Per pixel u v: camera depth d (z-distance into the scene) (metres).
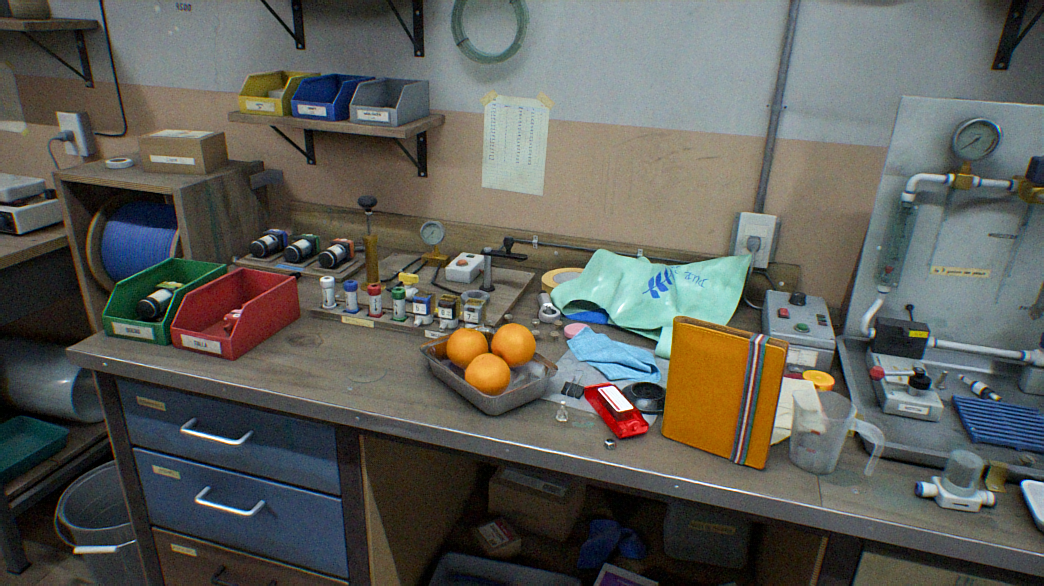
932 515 0.852
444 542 1.553
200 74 1.674
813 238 1.399
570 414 1.031
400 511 1.274
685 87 1.360
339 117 1.408
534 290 1.459
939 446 0.983
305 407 1.052
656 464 0.927
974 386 1.114
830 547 0.907
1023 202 1.089
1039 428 1.010
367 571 1.197
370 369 1.133
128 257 1.594
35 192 1.691
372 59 1.530
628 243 1.503
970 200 1.110
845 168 1.331
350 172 1.656
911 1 1.198
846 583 0.921
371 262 1.375
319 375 1.110
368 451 1.107
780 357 0.851
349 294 1.275
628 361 1.138
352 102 1.379
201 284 1.249
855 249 1.383
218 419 1.162
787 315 1.226
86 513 1.690
